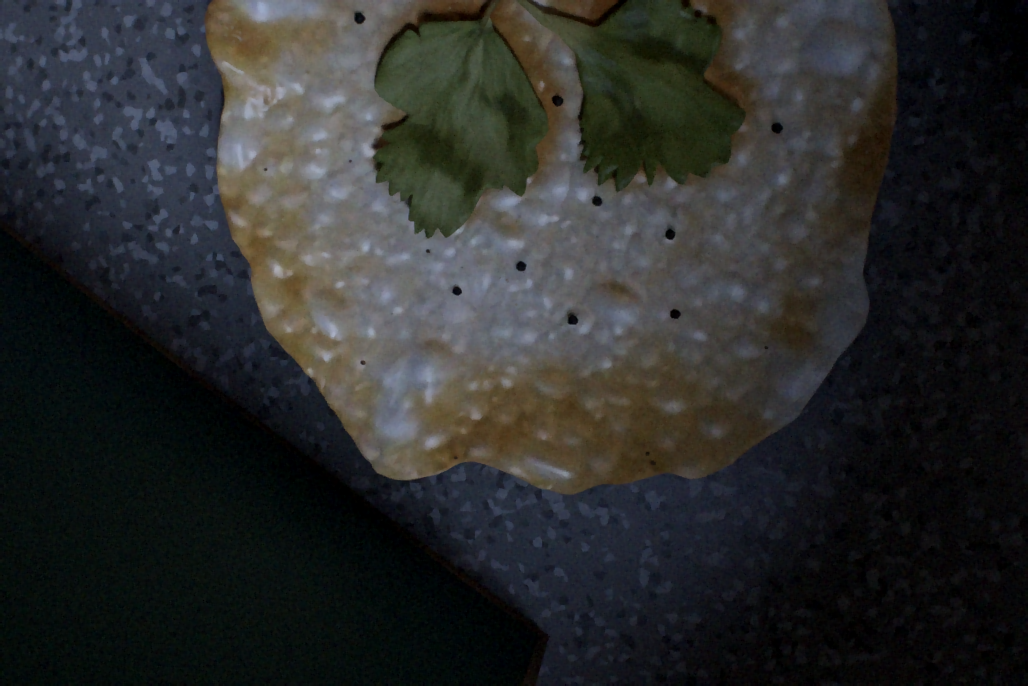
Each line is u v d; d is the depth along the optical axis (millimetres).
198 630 136
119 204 203
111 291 206
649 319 184
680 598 195
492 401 190
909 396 180
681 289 182
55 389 165
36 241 208
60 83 200
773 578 191
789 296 176
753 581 192
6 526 129
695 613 195
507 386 190
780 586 191
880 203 175
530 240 187
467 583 200
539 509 197
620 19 174
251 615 146
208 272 202
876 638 190
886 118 165
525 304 188
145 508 153
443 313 189
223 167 188
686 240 180
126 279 205
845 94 167
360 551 184
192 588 143
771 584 192
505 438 188
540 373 188
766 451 187
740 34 171
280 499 182
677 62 173
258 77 182
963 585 185
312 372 189
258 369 203
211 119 196
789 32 168
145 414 178
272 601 153
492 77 181
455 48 179
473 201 181
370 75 185
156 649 127
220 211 199
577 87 180
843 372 182
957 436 180
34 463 144
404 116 187
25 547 128
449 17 181
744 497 189
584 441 185
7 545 126
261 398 204
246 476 181
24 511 134
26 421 152
